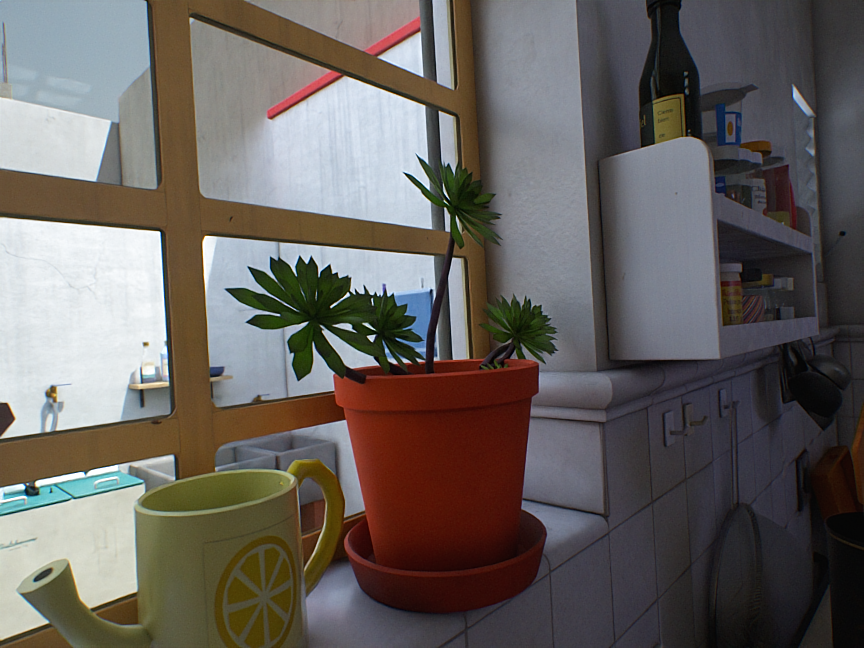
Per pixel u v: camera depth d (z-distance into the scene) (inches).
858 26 60.93
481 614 15.40
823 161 63.61
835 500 48.44
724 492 31.89
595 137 22.39
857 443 18.62
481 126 25.07
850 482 58.36
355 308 13.75
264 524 11.75
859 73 61.03
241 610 11.33
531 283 23.56
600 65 22.99
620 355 22.05
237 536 11.36
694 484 28.34
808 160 62.66
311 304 12.41
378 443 15.16
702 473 29.30
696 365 26.66
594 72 22.56
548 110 22.65
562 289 22.54
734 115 25.86
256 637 11.48
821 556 49.92
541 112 22.88
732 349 20.70
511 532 16.03
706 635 28.85
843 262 62.70
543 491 23.23
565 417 22.04
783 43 51.19
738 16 39.70
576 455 22.08
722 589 30.89
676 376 24.70
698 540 28.39
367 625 14.25
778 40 49.60
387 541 15.71
